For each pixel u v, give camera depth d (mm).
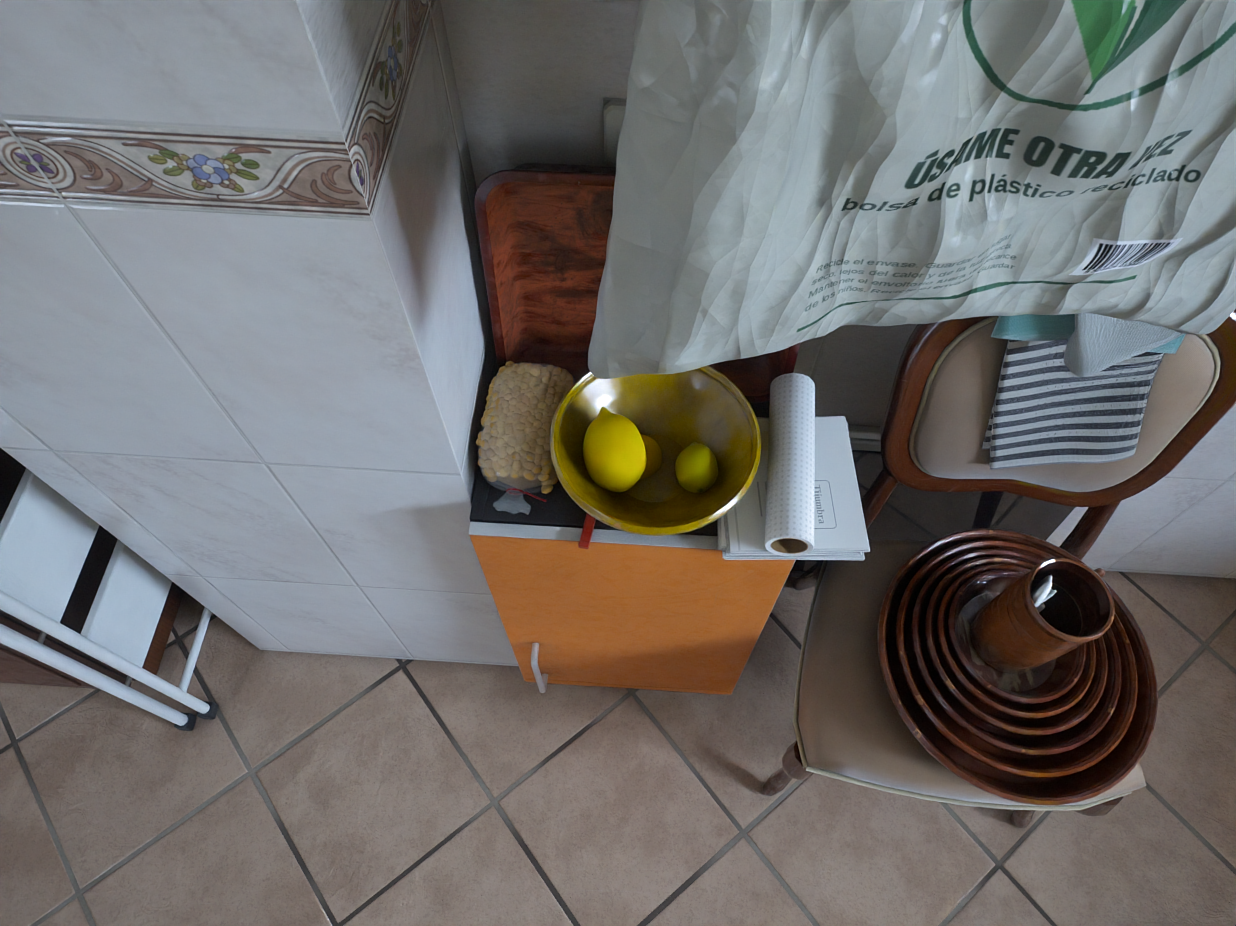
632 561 1051
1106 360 916
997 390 1029
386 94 638
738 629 1259
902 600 1220
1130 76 478
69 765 1579
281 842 1519
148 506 1103
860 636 1268
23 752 1590
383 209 646
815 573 1501
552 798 1561
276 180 594
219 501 1076
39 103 548
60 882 1484
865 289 600
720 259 533
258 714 1629
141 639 1430
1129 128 495
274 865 1501
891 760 1188
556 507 1026
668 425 1063
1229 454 1365
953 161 520
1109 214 571
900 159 491
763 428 1056
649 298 586
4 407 898
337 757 1592
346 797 1558
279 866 1500
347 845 1518
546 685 1542
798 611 1745
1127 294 665
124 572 1372
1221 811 1565
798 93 446
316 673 1670
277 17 485
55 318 753
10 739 1603
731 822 1545
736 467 988
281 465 977
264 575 1308
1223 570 1761
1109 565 1774
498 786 1570
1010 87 474
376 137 621
